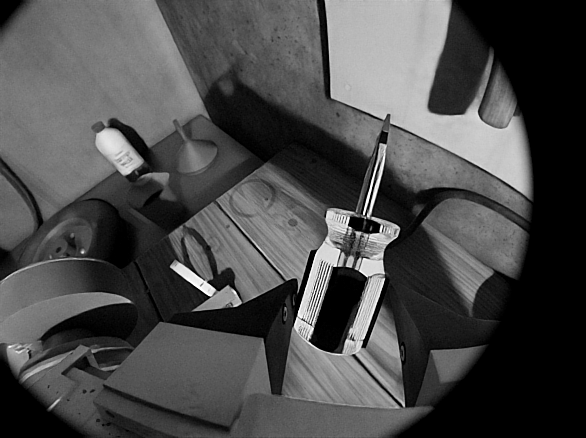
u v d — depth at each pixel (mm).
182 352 70
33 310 221
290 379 318
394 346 304
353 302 99
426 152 313
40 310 226
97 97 783
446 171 303
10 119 666
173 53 839
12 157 725
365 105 327
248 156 800
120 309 296
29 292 227
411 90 256
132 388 59
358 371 300
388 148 367
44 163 796
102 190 914
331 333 101
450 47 193
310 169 521
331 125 446
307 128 516
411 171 356
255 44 470
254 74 548
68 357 82
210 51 647
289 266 413
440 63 211
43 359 197
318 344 103
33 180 802
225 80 692
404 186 388
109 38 706
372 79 290
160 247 510
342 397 288
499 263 300
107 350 229
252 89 600
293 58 412
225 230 490
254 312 91
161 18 753
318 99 430
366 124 374
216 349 70
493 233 287
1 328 208
